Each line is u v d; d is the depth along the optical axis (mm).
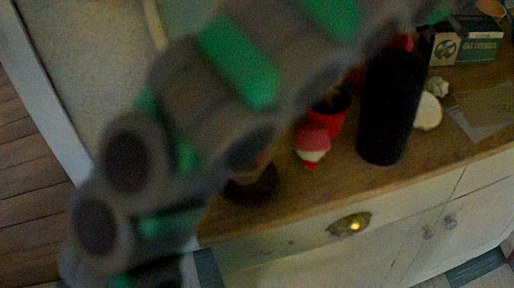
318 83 329
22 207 1836
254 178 683
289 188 741
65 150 1058
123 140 349
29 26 777
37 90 888
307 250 875
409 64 660
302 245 848
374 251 1008
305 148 725
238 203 702
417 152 765
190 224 415
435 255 1239
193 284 1559
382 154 718
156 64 343
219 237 696
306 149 722
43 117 952
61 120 978
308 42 310
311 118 773
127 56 921
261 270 891
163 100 346
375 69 684
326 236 847
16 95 2375
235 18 329
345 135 805
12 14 724
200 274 1583
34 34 796
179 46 340
